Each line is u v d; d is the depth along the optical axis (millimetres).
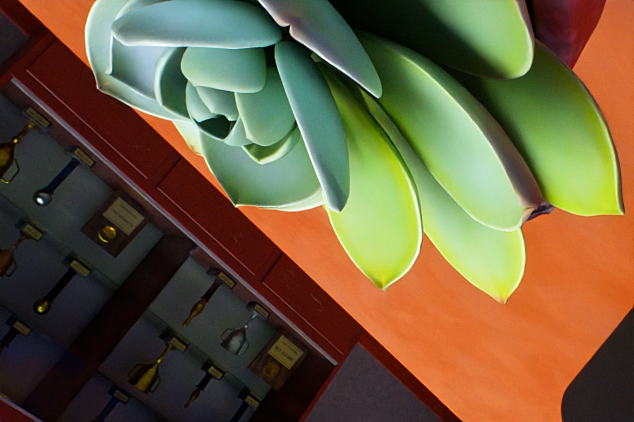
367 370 4848
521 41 86
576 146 123
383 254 145
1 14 3423
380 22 114
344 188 112
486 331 479
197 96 119
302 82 110
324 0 97
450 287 452
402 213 135
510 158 96
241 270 3777
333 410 4707
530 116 129
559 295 379
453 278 438
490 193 116
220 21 106
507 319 443
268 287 3867
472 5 90
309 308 4024
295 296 3966
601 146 116
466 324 489
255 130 118
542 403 536
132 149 3390
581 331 400
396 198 136
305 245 540
